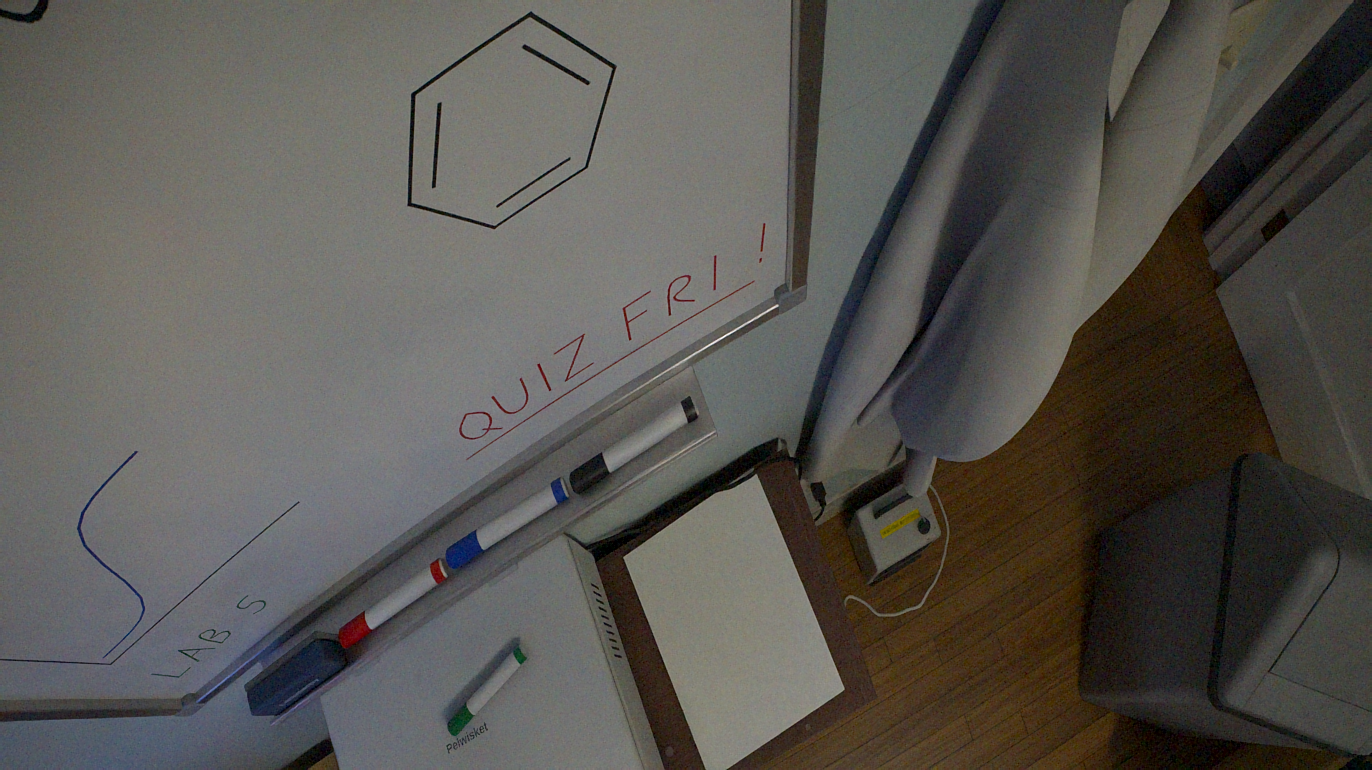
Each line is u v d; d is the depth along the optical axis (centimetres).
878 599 176.6
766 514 99.6
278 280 31.6
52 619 41.9
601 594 97.8
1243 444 166.7
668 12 30.2
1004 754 171.4
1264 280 149.4
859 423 93.8
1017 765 170.9
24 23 17.2
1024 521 173.2
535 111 31.8
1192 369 169.2
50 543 35.9
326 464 48.1
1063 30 33.8
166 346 30.3
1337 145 121.6
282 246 30.0
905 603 175.8
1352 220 121.7
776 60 36.2
